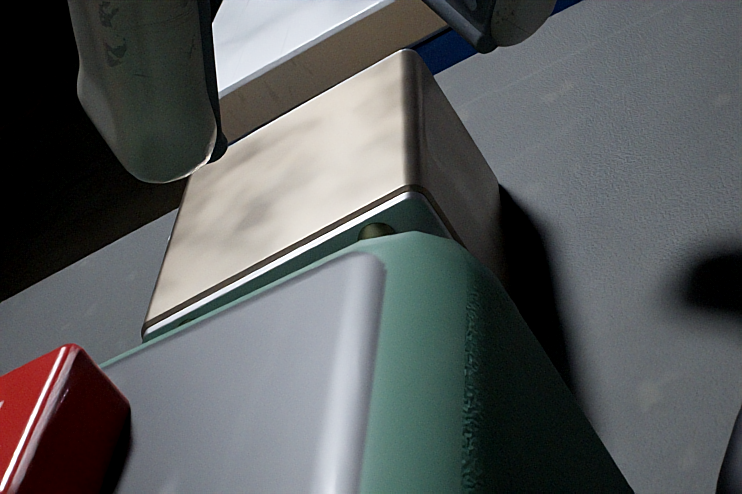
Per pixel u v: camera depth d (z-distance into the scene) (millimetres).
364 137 167
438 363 70
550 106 212
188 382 79
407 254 78
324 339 73
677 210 164
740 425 82
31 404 73
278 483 64
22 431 71
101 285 267
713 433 127
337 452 64
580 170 188
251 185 176
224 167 189
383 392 67
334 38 323
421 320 73
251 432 69
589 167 187
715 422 128
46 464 70
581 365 149
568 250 172
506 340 76
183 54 125
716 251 152
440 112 179
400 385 67
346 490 61
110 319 248
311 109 188
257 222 164
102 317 251
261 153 185
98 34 122
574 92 211
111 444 77
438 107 180
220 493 66
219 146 140
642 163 179
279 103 335
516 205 190
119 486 73
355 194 153
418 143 158
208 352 81
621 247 165
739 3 202
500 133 214
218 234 168
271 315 80
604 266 163
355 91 183
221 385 76
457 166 171
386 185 150
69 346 78
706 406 131
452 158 171
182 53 125
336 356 71
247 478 66
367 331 72
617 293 157
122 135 131
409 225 147
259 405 71
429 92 179
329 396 68
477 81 239
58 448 72
